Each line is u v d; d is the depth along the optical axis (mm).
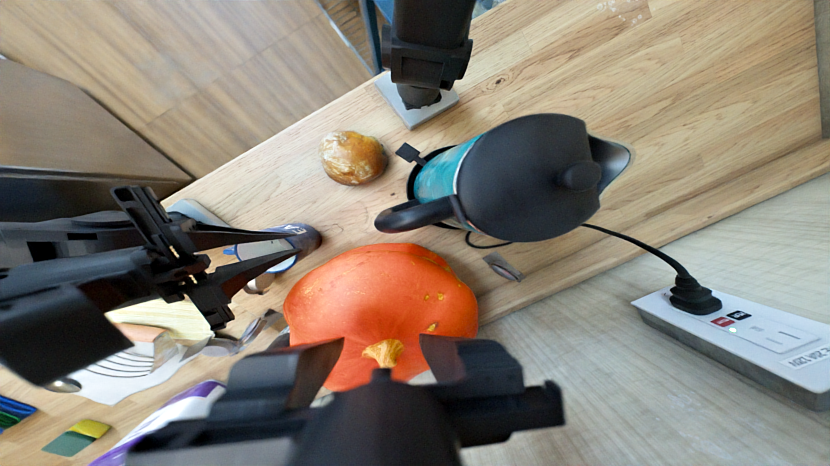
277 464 76
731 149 366
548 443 198
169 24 894
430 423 63
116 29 886
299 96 1017
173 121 1011
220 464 69
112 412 458
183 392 444
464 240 384
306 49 958
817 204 284
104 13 867
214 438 76
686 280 189
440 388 90
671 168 369
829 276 211
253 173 318
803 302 203
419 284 209
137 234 223
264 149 309
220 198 327
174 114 1002
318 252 370
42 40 880
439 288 222
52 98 786
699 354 205
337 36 951
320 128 305
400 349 208
